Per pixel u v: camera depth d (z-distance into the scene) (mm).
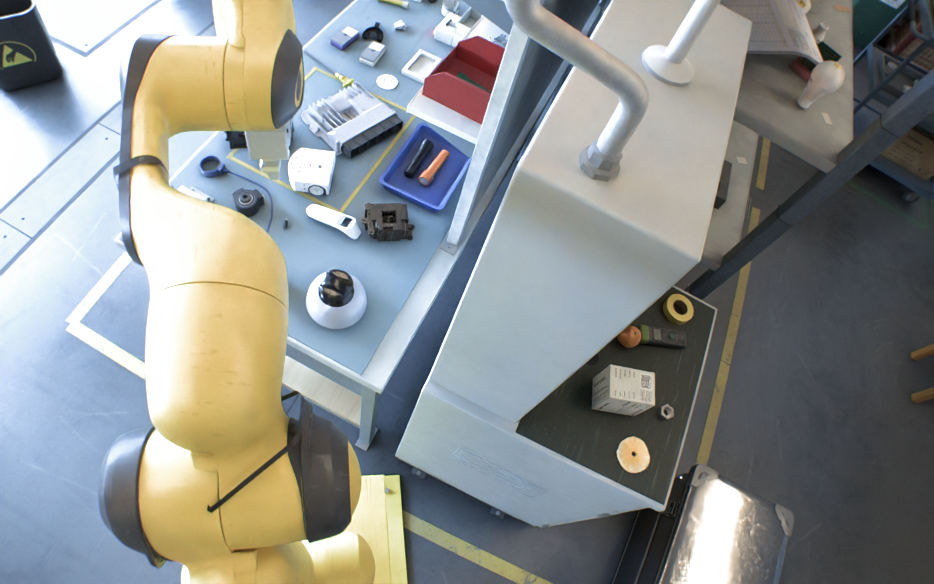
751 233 1191
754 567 1577
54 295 1887
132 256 427
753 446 2149
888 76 2564
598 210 507
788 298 2538
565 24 401
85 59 2403
